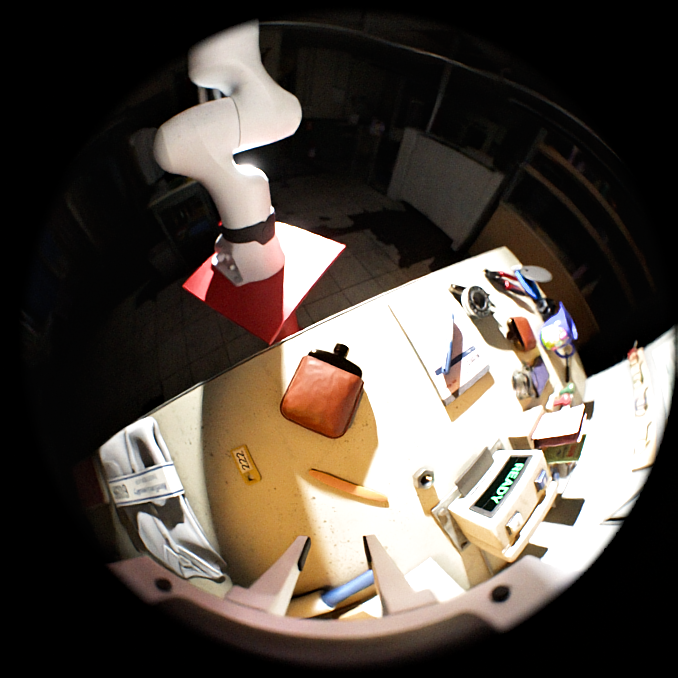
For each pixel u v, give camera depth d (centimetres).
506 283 44.5
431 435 26.9
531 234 106.1
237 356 116.4
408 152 161.4
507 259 56.0
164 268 123.8
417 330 33.8
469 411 29.2
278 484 21.4
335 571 15.4
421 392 29.8
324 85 146.6
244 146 17.3
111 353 92.8
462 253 202.8
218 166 16.3
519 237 119.2
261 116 13.2
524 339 34.9
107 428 65.4
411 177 187.5
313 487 21.9
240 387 26.5
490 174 107.0
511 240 128.7
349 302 145.0
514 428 27.9
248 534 16.7
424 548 18.0
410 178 189.7
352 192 232.3
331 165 290.1
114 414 73.8
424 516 20.9
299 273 43.3
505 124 130.6
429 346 32.8
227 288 39.3
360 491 22.1
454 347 33.4
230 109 9.8
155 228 171.2
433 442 26.5
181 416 22.5
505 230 129.0
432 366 31.2
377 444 25.7
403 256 178.8
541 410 25.1
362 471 23.7
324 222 187.6
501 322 39.8
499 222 130.1
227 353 116.1
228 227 28.5
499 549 9.7
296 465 23.0
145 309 118.0
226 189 20.9
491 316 39.9
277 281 41.6
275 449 23.5
